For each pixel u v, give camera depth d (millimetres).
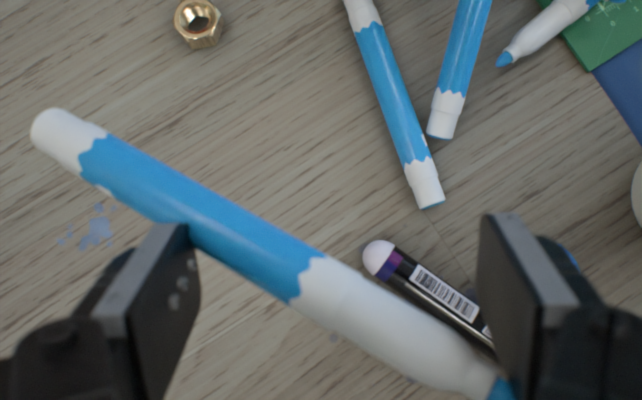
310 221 249
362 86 256
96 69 255
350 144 253
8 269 245
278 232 119
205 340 243
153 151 251
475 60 238
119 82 254
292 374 242
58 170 250
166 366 105
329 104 255
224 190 250
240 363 242
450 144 254
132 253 117
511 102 256
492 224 113
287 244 116
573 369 72
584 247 250
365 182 251
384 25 259
